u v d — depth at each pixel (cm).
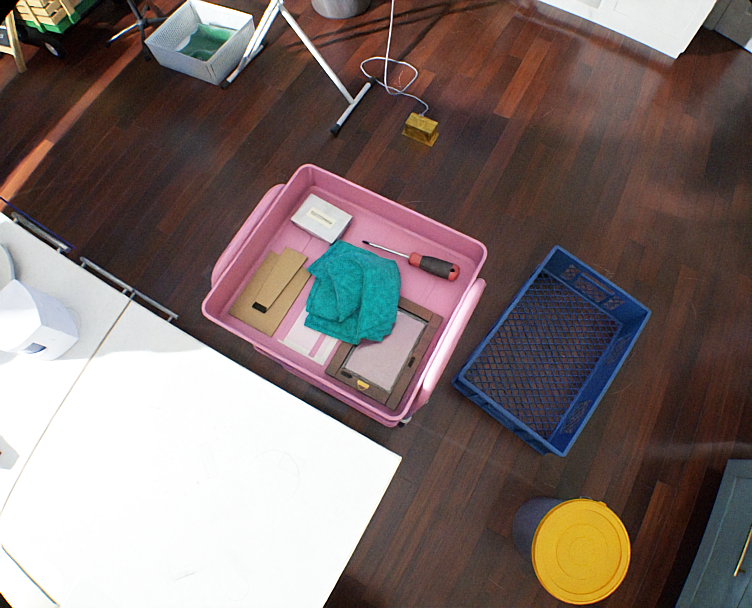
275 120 181.2
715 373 144.5
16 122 186.9
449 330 69.2
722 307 152.5
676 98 185.9
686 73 191.8
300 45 196.2
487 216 165.1
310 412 58.7
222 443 57.4
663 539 127.3
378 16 202.4
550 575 100.6
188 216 166.5
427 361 74.7
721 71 193.6
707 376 144.2
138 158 176.3
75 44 203.7
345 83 187.5
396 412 72.1
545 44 195.9
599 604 121.7
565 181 170.2
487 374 145.7
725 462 134.4
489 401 126.2
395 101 183.8
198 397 59.4
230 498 55.1
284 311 77.7
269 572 52.2
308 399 143.5
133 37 202.5
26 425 57.9
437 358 67.2
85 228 165.7
